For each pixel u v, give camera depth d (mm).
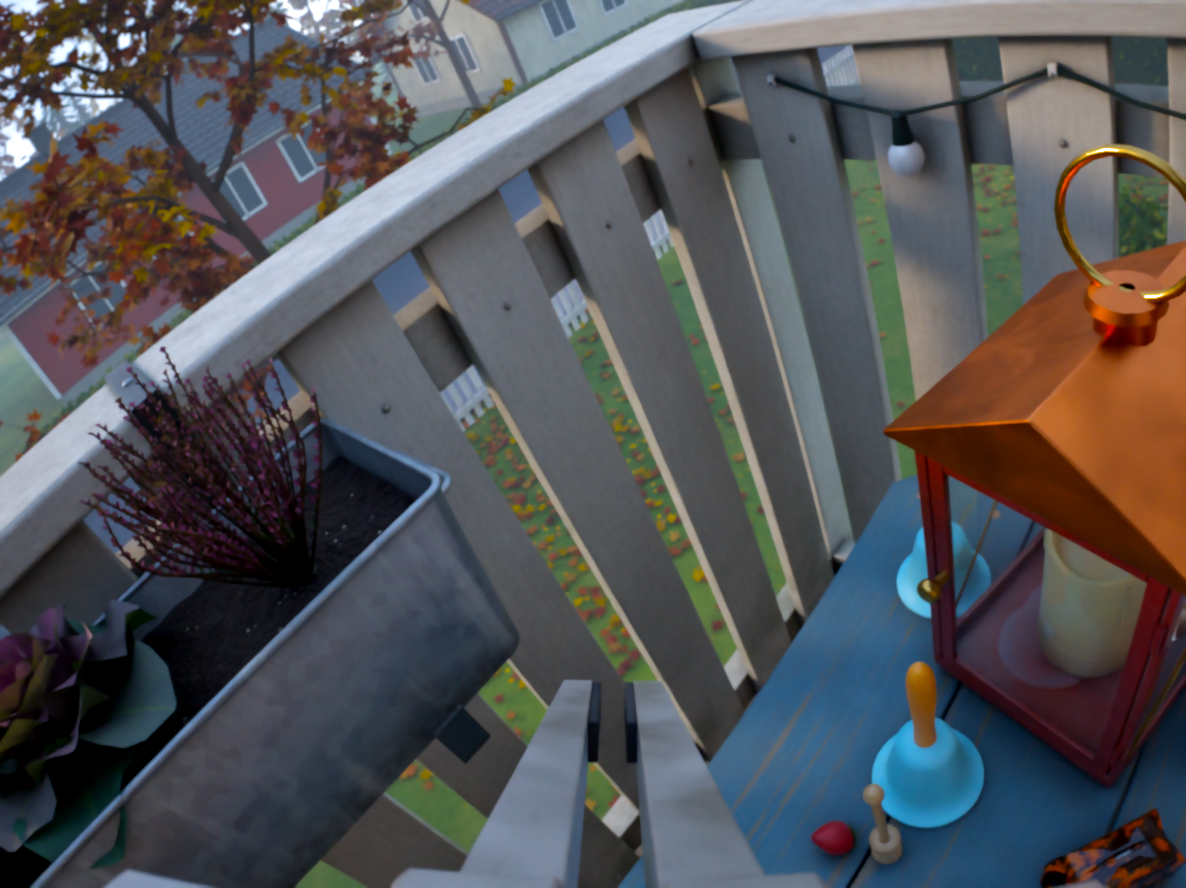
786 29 643
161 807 320
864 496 1094
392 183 631
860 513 1129
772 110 746
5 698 308
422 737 450
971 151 650
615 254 748
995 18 510
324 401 563
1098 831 392
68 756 319
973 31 531
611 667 893
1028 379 324
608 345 788
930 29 554
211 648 416
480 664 471
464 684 465
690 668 1019
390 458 447
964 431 330
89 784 322
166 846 326
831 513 1262
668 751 115
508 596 748
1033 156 590
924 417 367
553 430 742
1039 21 488
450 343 659
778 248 981
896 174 663
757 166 912
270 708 360
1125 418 287
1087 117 532
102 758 330
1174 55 447
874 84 648
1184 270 324
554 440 746
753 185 914
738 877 64
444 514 416
